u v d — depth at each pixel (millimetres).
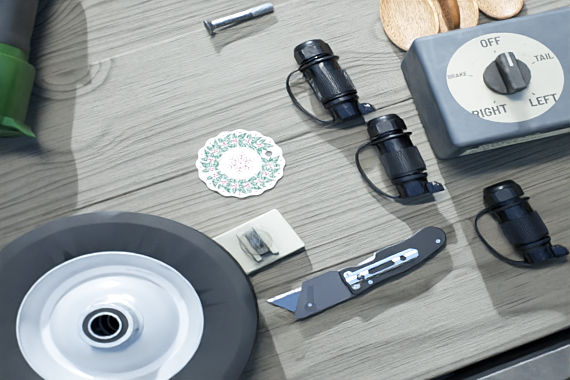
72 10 739
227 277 648
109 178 714
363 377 704
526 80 656
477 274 724
